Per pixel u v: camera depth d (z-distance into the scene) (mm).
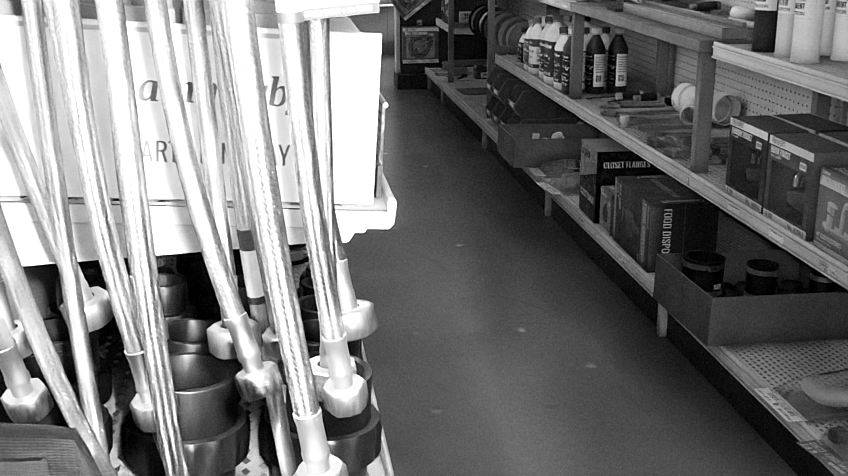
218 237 509
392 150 5221
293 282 401
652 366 2746
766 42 2559
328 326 490
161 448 481
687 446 2337
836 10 2409
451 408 2518
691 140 3132
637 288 3143
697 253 2709
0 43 654
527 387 2628
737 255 2781
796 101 3068
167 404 469
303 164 456
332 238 525
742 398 2462
